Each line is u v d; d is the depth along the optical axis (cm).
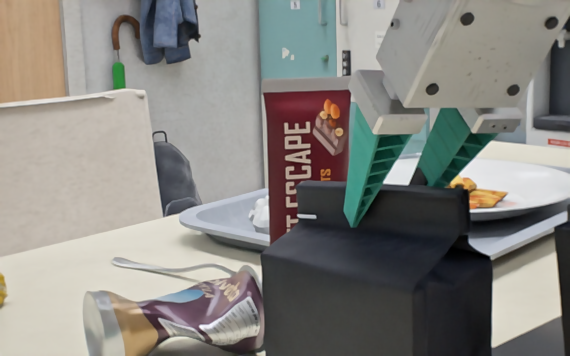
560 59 314.1
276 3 377.0
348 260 48.2
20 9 311.1
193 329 53.5
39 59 318.3
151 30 342.0
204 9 367.1
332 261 48.6
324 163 60.2
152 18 341.8
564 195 87.7
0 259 80.9
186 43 348.8
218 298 56.7
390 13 338.3
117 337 52.9
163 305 54.0
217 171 382.1
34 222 142.8
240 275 57.8
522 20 40.4
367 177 46.2
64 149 144.5
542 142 311.2
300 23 369.7
